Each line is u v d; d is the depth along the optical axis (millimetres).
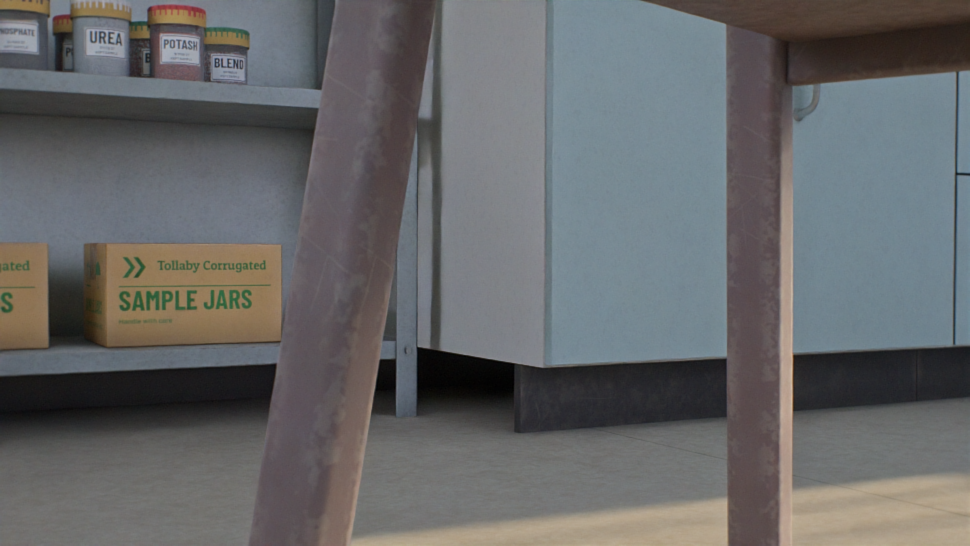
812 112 1913
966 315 2093
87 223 2021
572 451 1610
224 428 1798
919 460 1554
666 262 1783
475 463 1518
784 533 932
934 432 1790
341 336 550
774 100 887
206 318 1826
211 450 1605
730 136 912
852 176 1957
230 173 2136
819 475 1449
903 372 2134
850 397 2075
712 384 1930
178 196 2093
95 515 1218
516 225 1767
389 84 555
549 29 1690
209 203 2119
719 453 1600
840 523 1197
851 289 1962
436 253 1989
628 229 1749
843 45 862
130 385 2057
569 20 1693
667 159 1780
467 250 1897
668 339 1788
